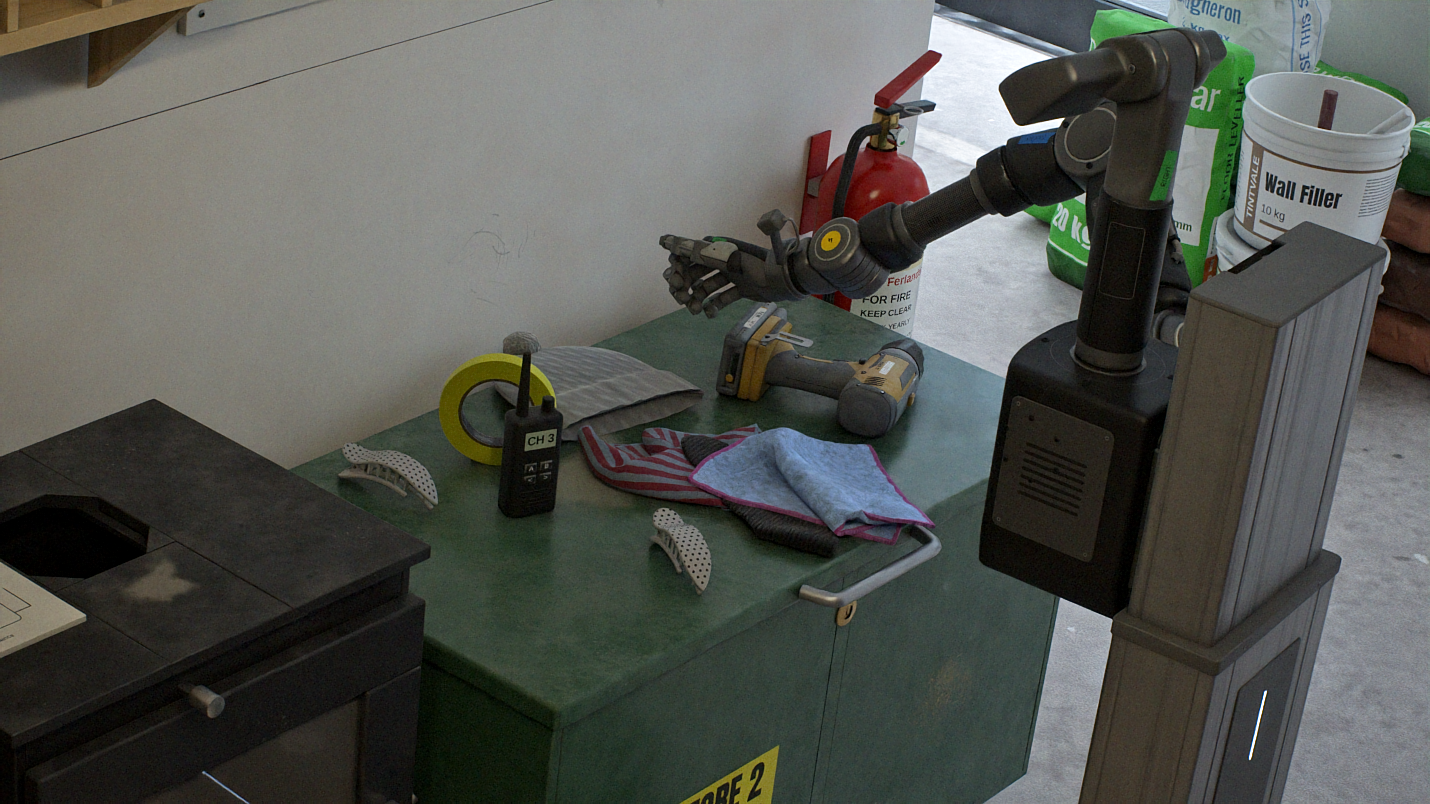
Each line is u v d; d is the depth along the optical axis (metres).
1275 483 2.529
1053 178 2.933
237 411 3.182
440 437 3.259
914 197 3.795
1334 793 3.895
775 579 3.056
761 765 3.153
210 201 3.031
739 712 3.076
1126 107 2.535
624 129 3.542
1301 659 2.721
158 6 2.590
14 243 2.835
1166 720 2.571
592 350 3.454
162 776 2.476
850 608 3.177
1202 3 5.264
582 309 3.609
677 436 3.309
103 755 2.407
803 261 3.065
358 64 3.131
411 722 2.731
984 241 5.459
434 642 2.879
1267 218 4.865
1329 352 2.531
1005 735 3.606
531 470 3.089
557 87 3.412
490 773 2.890
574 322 3.606
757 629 3.042
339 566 2.629
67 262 2.901
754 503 3.165
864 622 3.217
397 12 3.149
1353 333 2.568
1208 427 2.470
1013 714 3.602
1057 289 5.297
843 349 3.570
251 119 3.034
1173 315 2.777
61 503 2.694
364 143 3.186
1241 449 2.457
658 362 3.485
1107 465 2.582
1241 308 2.420
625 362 3.426
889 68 3.952
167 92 2.924
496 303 3.471
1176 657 2.542
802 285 3.082
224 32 2.956
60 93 2.811
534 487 3.104
